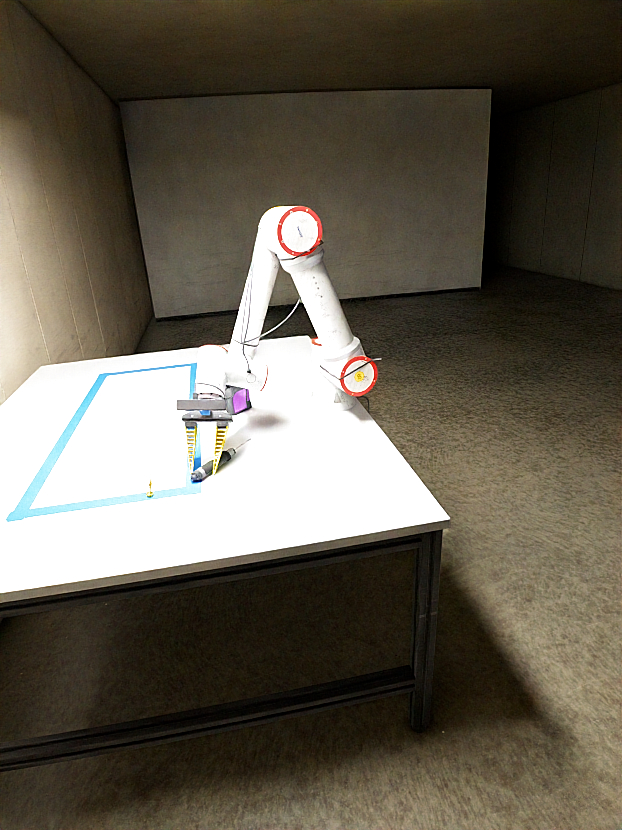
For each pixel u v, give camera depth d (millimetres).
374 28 3686
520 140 8098
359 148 6015
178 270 6187
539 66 5068
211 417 1276
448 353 4381
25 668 1571
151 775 1244
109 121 5157
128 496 1182
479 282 6964
